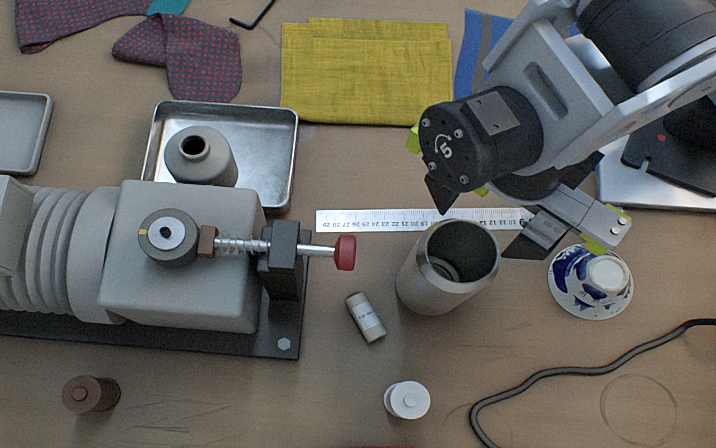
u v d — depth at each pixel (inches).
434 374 25.38
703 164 27.29
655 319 26.04
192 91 29.42
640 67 12.62
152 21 30.47
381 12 30.89
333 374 25.40
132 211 21.49
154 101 29.39
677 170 27.21
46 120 28.64
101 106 29.32
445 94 29.22
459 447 24.50
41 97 29.01
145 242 19.62
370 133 28.81
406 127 28.90
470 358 25.58
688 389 25.15
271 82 29.68
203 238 19.99
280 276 20.79
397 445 24.53
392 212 27.55
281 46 30.30
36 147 28.00
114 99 29.44
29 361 25.63
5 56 30.21
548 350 25.66
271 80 29.71
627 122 12.78
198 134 22.15
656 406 24.95
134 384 25.32
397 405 22.68
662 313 26.12
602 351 25.64
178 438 24.66
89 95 29.51
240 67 29.82
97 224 21.36
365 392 25.17
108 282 20.70
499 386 25.22
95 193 22.48
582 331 25.90
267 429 24.75
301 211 27.62
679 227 27.30
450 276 26.61
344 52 29.96
